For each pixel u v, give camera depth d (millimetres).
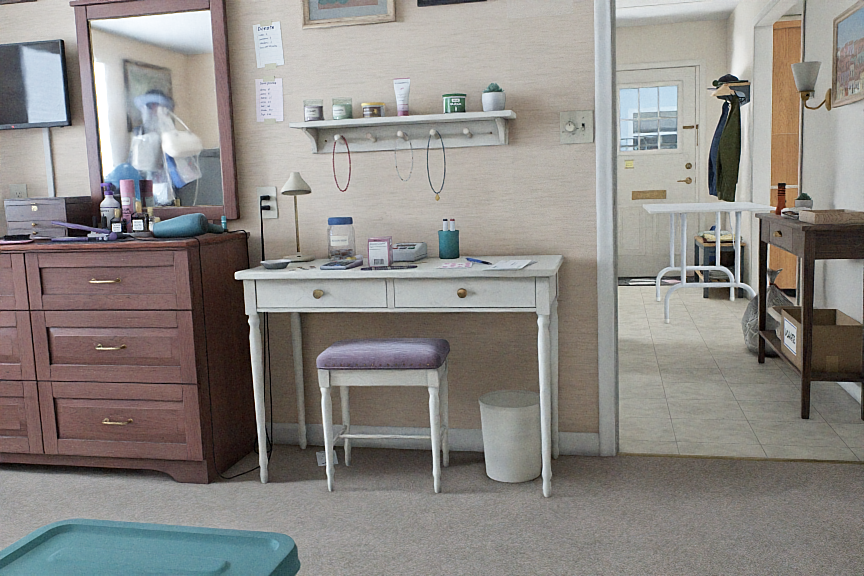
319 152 3026
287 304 2686
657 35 7637
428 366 2584
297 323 3081
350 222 2920
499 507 2522
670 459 2890
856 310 3563
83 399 2861
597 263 2861
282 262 2719
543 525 2380
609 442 2939
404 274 2545
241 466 2982
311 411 3191
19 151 3324
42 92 3172
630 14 7107
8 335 2886
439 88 2914
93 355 2820
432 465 2918
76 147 3264
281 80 3037
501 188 2912
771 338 4047
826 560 2105
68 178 3290
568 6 2780
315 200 3072
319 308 2664
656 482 2679
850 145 3632
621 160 7860
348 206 3047
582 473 2785
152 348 2765
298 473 2887
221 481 2836
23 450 2935
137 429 2821
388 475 2834
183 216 2854
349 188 3037
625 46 7712
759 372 4085
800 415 3349
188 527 1501
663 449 2997
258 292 2703
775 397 3626
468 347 3017
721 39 7520
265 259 3149
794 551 2161
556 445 2930
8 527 2508
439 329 3032
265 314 3179
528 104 2853
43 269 2828
